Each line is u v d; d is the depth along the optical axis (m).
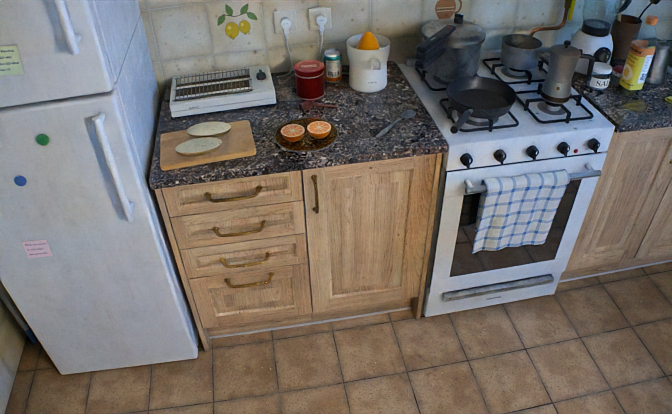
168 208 1.639
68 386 2.009
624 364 1.971
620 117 1.693
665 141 1.796
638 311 2.164
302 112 1.782
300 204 1.711
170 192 1.602
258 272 1.879
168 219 1.666
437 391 1.942
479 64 2.039
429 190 1.759
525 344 2.078
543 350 2.050
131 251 1.648
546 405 1.865
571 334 2.099
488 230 1.769
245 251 1.815
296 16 1.903
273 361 2.080
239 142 1.623
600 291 2.263
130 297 1.778
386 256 1.930
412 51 2.063
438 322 2.190
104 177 1.460
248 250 1.815
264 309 2.014
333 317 2.210
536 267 2.053
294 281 1.937
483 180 1.681
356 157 1.578
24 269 1.626
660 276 2.307
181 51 1.918
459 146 1.618
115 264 1.672
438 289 2.036
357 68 1.825
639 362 1.973
